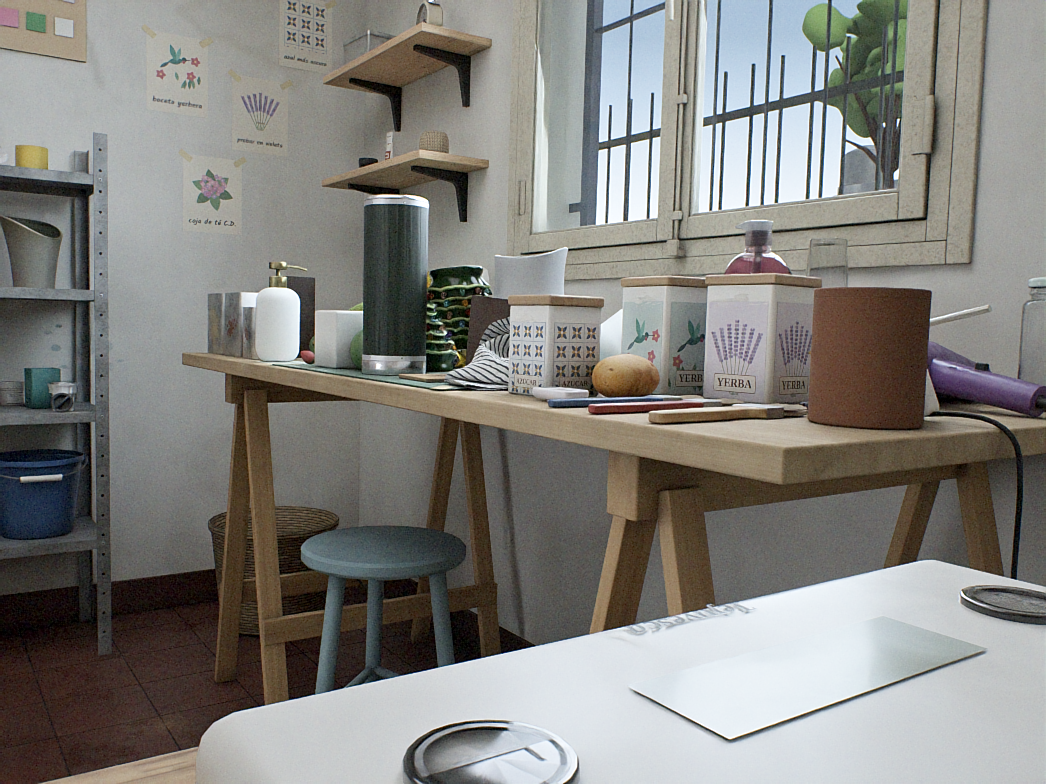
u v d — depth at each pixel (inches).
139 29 97.40
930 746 3.84
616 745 3.78
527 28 81.96
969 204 48.58
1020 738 3.94
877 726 4.03
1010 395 37.08
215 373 105.10
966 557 49.63
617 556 35.21
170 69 99.50
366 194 113.02
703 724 3.97
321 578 85.98
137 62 97.57
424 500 101.99
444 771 3.41
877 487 41.05
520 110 83.72
